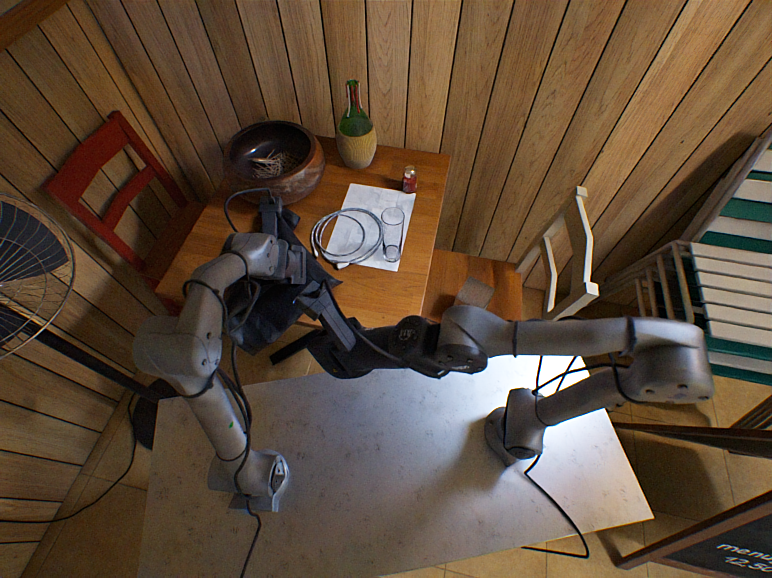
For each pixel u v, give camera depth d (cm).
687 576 132.4
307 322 99.1
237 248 58.4
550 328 43.7
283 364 170.6
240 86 130.3
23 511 128.2
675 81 101.0
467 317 48.2
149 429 154.2
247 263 57.2
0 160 103.0
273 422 83.3
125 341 158.8
